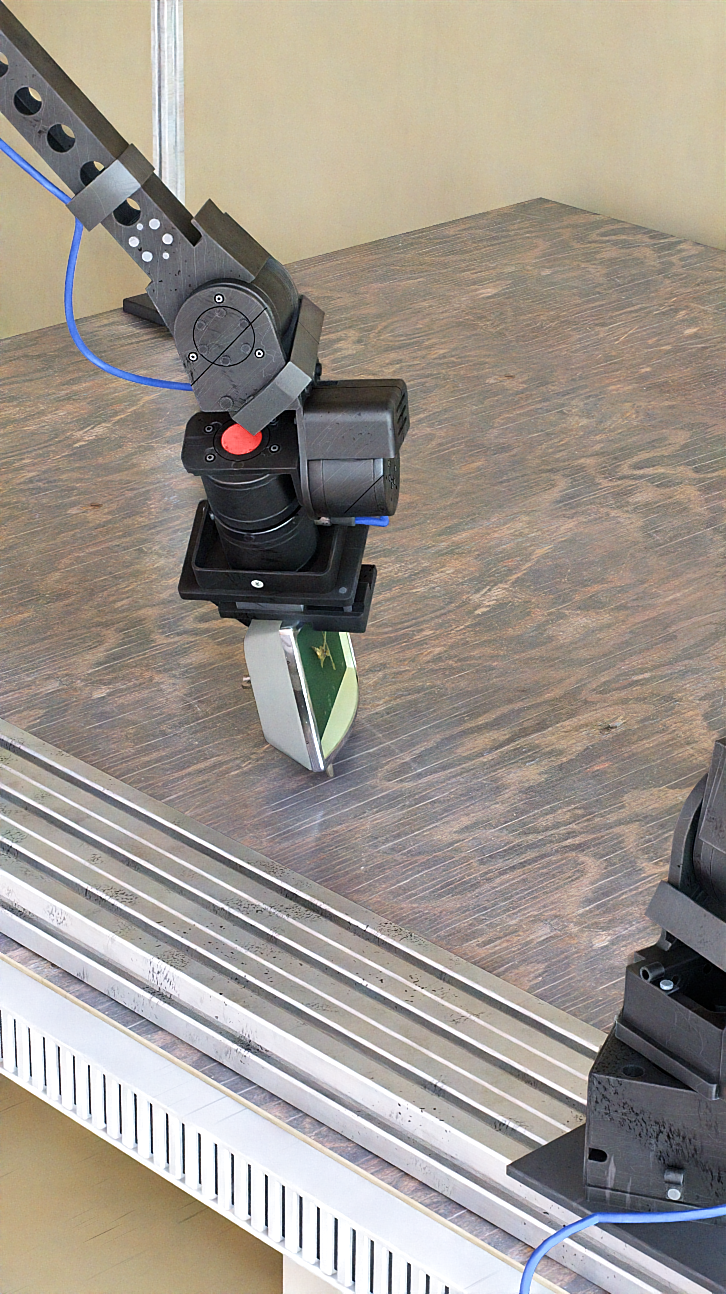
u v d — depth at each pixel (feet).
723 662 6.834
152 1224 8.731
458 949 5.673
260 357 5.759
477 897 5.852
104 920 5.484
